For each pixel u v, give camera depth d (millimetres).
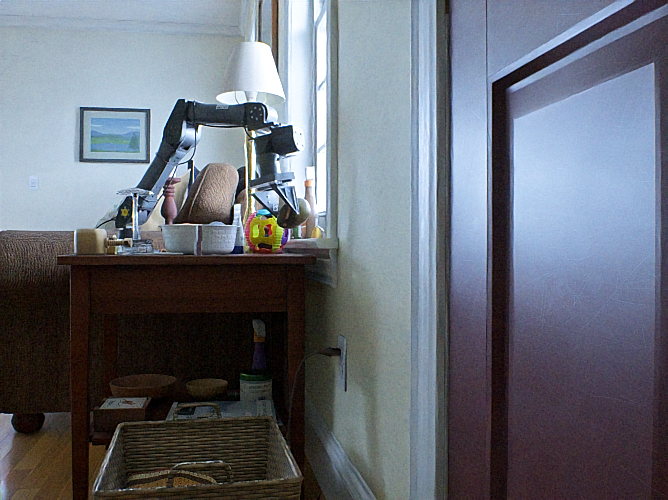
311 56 2339
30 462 1787
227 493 1005
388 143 1036
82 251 1464
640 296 430
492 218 663
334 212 1462
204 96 5712
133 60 5596
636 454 432
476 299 695
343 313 1388
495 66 648
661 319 411
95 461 1808
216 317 2147
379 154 1092
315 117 2299
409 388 922
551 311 547
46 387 2048
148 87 5621
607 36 485
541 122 564
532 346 579
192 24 5619
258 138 1596
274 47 2799
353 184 1293
